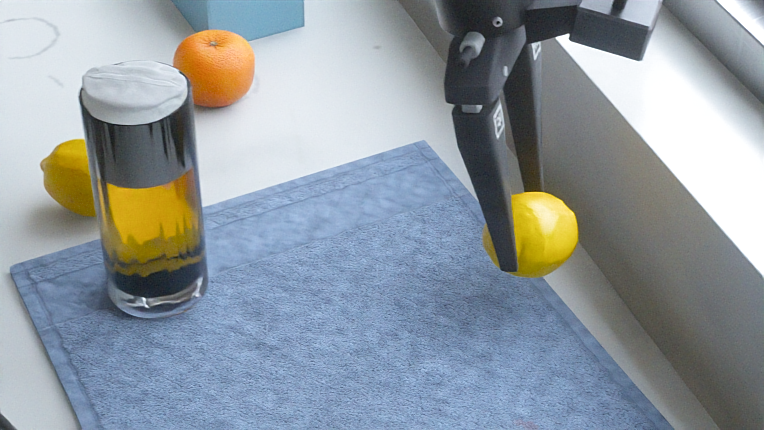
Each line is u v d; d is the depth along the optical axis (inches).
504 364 35.67
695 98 37.55
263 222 39.63
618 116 37.36
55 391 35.07
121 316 36.81
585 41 31.37
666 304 37.30
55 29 47.02
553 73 40.45
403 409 34.52
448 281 37.91
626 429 34.12
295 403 34.63
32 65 45.47
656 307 37.87
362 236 39.23
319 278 37.95
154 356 35.76
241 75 43.06
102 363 35.56
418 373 35.42
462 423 34.21
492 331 36.54
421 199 40.44
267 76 45.14
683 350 37.01
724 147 35.99
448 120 43.51
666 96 37.60
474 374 35.41
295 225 39.55
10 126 43.06
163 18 47.58
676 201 35.52
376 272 38.15
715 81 38.14
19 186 40.95
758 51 37.06
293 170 41.62
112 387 34.97
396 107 43.98
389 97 44.36
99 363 35.56
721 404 35.79
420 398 34.80
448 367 35.58
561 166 41.40
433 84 44.91
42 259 38.40
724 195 34.57
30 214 40.04
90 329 36.45
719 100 37.49
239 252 38.69
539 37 32.11
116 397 34.72
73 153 38.90
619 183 38.20
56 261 38.35
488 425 34.17
